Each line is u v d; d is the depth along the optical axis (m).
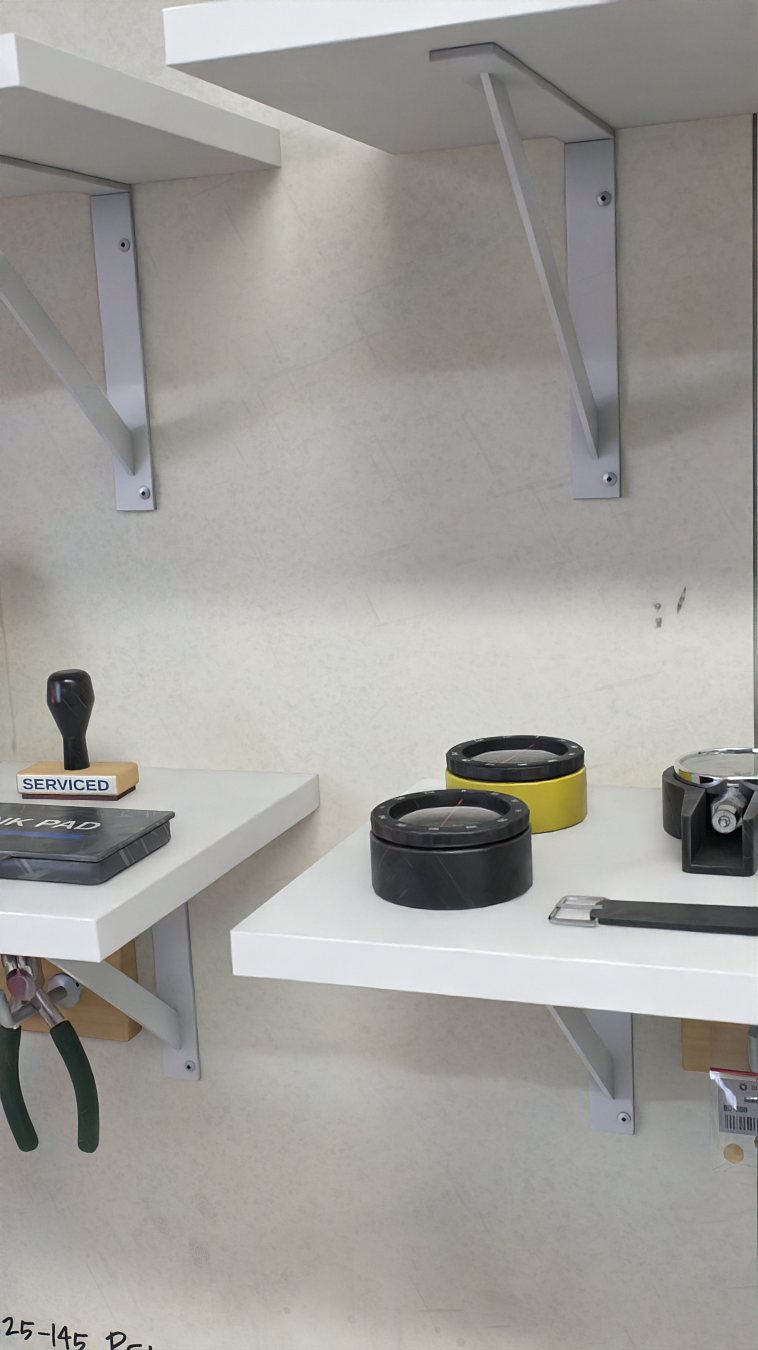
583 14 0.489
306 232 0.775
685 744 0.758
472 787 0.700
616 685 0.764
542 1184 0.834
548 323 0.741
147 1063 0.911
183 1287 0.934
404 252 0.759
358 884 0.639
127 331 0.816
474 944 0.562
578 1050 0.728
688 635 0.746
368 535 0.795
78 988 0.892
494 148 0.733
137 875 0.667
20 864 0.665
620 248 0.722
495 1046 0.827
